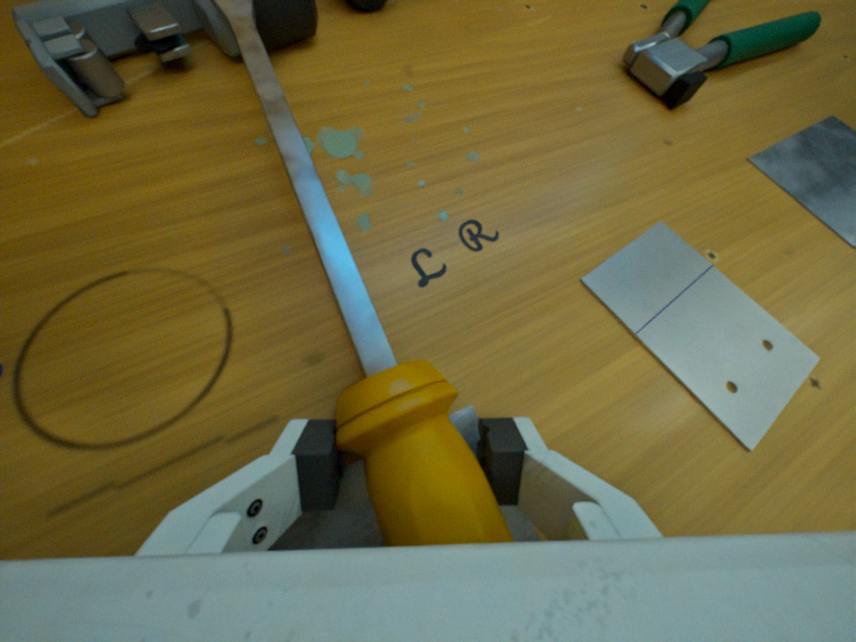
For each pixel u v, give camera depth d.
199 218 0.132
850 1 0.304
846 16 0.289
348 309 0.097
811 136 0.204
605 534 0.059
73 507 0.090
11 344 0.105
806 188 0.182
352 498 0.098
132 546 0.088
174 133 0.149
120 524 0.090
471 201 0.152
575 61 0.211
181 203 0.134
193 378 0.107
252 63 0.133
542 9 0.234
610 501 0.066
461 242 0.142
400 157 0.159
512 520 0.100
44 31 0.134
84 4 0.144
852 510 0.113
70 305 0.112
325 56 0.184
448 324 0.125
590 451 0.112
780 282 0.153
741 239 0.161
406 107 0.174
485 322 0.127
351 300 0.099
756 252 0.159
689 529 0.105
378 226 0.140
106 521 0.090
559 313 0.133
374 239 0.137
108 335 0.110
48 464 0.094
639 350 0.130
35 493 0.091
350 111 0.168
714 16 0.260
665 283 0.143
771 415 0.123
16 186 0.129
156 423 0.101
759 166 0.185
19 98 0.147
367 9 0.203
